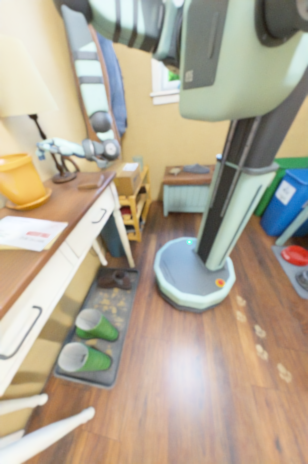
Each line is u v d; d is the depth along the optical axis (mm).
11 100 422
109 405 689
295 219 1194
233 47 239
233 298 992
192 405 667
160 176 1769
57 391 739
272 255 1213
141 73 1175
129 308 1000
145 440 610
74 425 530
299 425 604
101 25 348
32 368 689
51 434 417
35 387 711
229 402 664
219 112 301
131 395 707
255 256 1220
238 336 838
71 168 863
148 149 1573
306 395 659
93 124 423
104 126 428
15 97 420
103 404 693
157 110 1326
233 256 1240
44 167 686
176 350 816
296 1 173
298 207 1110
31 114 497
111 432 632
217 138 1407
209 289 802
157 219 1710
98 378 758
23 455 333
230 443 587
